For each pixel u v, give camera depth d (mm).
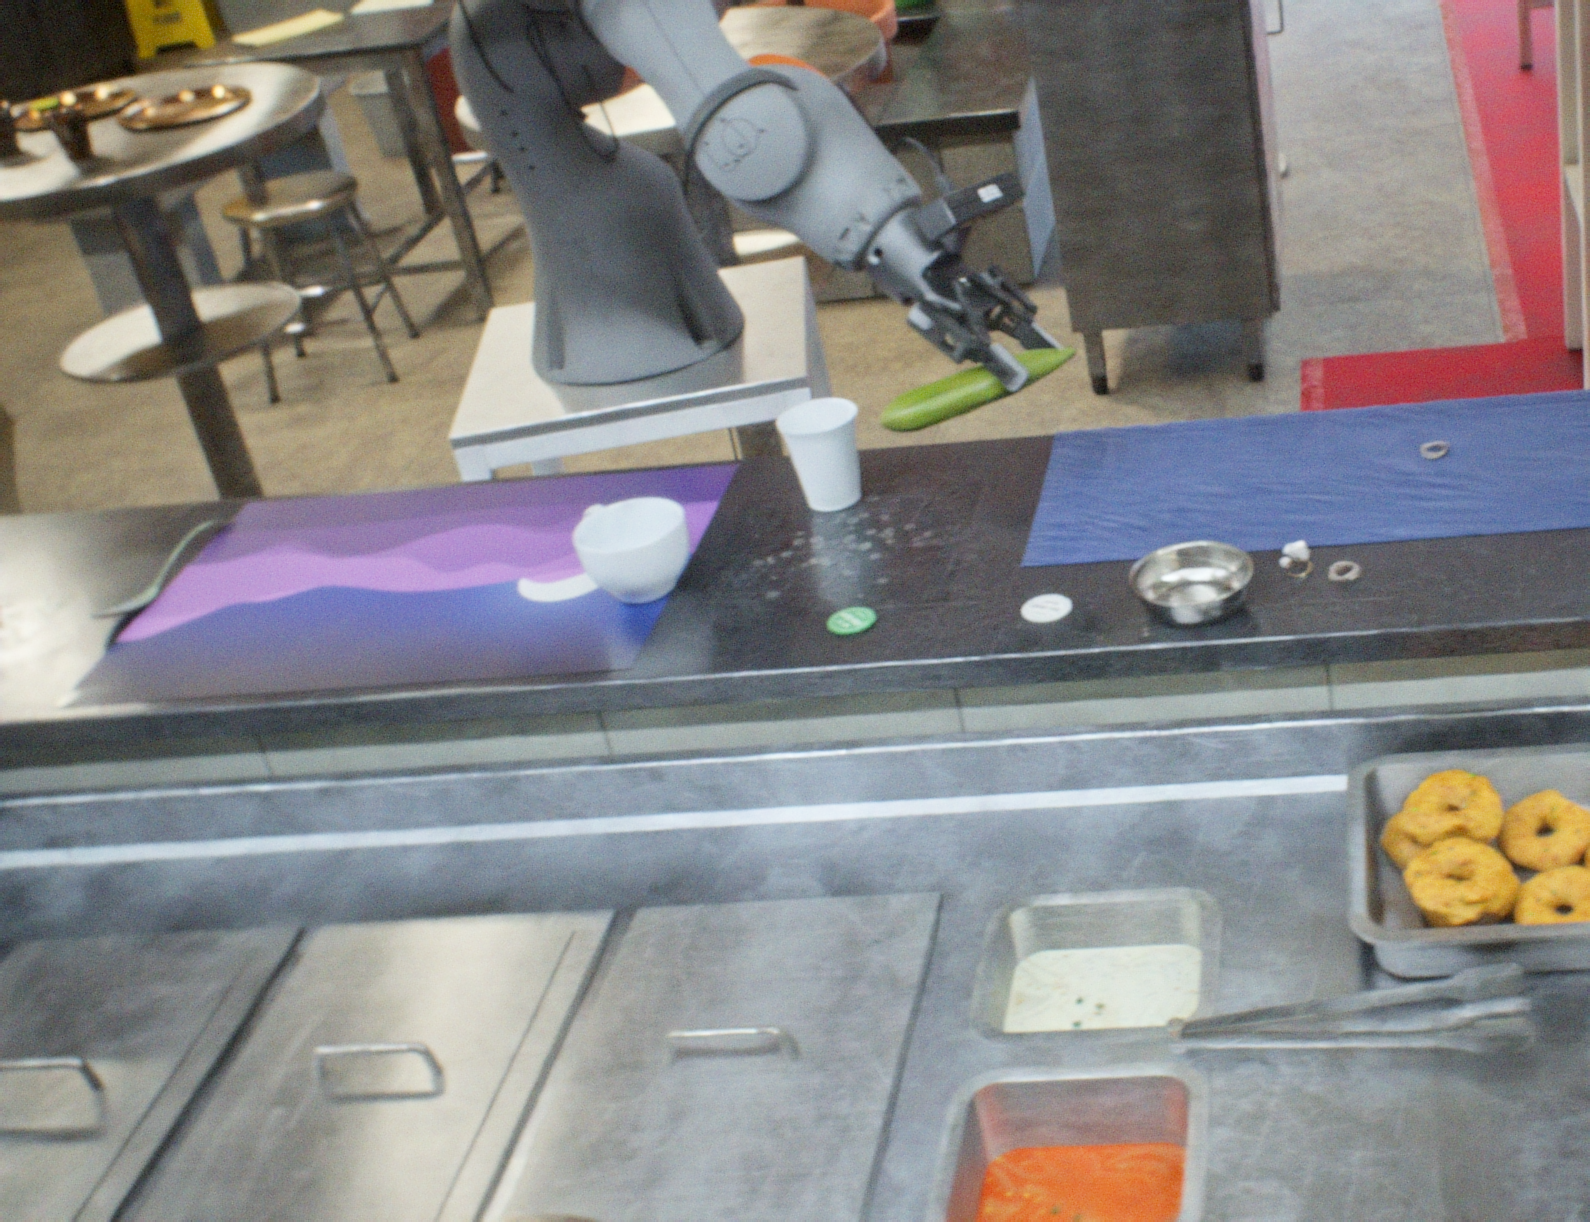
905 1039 1455
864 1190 1332
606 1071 1458
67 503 4645
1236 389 4430
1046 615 1651
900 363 4773
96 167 3305
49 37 7677
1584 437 1812
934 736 1686
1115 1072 1403
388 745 1743
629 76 2184
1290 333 4656
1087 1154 1421
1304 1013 1422
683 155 3459
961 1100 1397
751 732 1712
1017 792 1690
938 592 1710
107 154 3367
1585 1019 1398
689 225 2304
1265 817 1637
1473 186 5337
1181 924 1567
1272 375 4470
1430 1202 1275
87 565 1951
